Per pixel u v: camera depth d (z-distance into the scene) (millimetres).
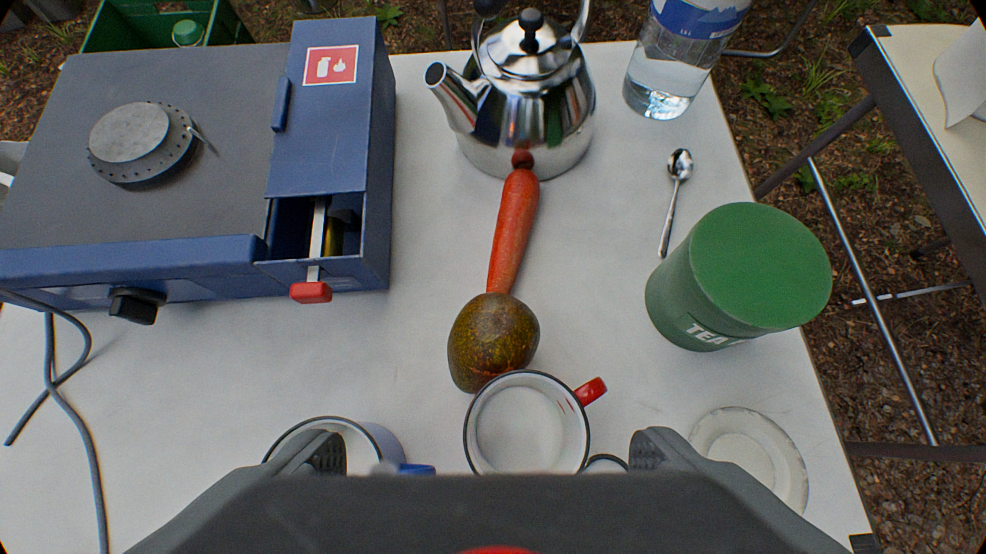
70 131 365
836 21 1494
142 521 315
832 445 328
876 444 582
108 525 314
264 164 349
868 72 508
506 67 342
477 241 401
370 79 360
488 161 407
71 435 339
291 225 362
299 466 87
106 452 334
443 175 430
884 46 491
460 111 368
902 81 471
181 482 325
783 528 64
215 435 337
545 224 407
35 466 330
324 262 304
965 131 443
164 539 62
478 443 329
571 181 425
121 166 330
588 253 394
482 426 334
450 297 380
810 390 344
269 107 373
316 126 341
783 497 305
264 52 399
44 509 318
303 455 92
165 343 367
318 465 96
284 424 340
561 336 364
